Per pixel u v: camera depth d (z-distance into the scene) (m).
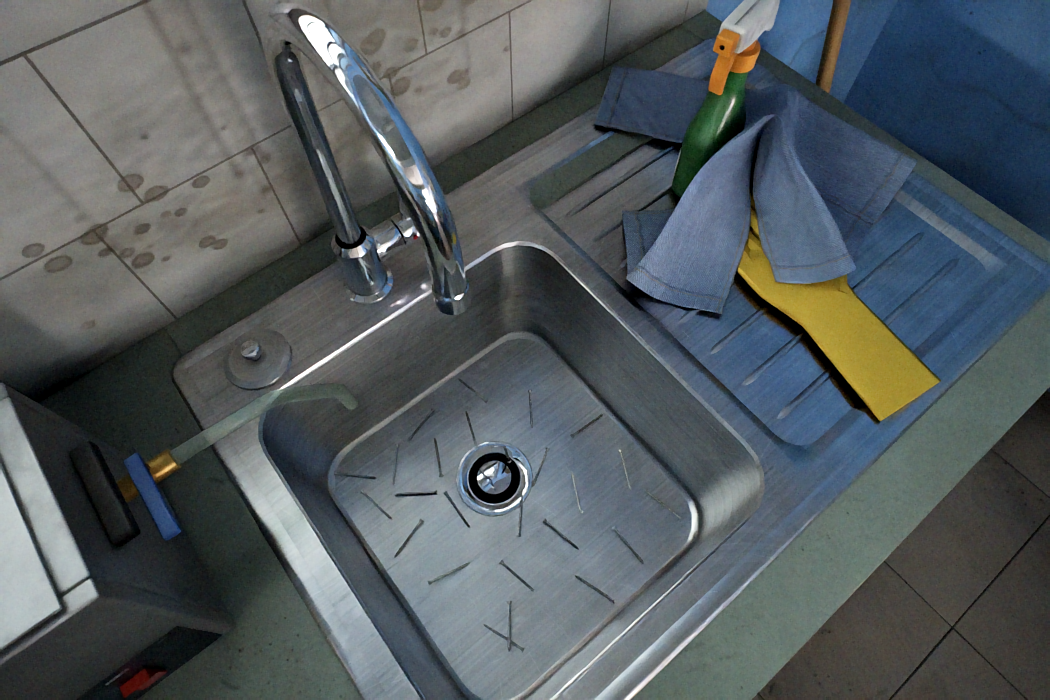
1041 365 0.643
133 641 0.426
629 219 0.732
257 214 0.650
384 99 0.336
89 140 0.493
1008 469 1.493
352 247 0.667
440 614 0.700
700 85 0.821
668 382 0.658
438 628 0.694
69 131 0.479
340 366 0.674
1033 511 1.448
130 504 0.488
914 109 1.447
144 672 0.464
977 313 0.669
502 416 0.807
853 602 1.363
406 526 0.745
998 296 0.678
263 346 0.651
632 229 0.726
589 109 0.811
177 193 0.574
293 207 0.674
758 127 0.648
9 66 0.427
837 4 0.932
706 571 0.553
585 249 0.720
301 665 0.525
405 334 0.711
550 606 0.703
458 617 0.699
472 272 0.715
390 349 0.712
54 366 0.619
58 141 0.479
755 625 0.535
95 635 0.388
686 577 0.552
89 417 0.629
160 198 0.567
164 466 0.482
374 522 0.747
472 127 0.766
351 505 0.757
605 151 0.783
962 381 0.636
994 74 1.279
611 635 0.575
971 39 1.276
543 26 0.723
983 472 1.490
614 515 0.748
